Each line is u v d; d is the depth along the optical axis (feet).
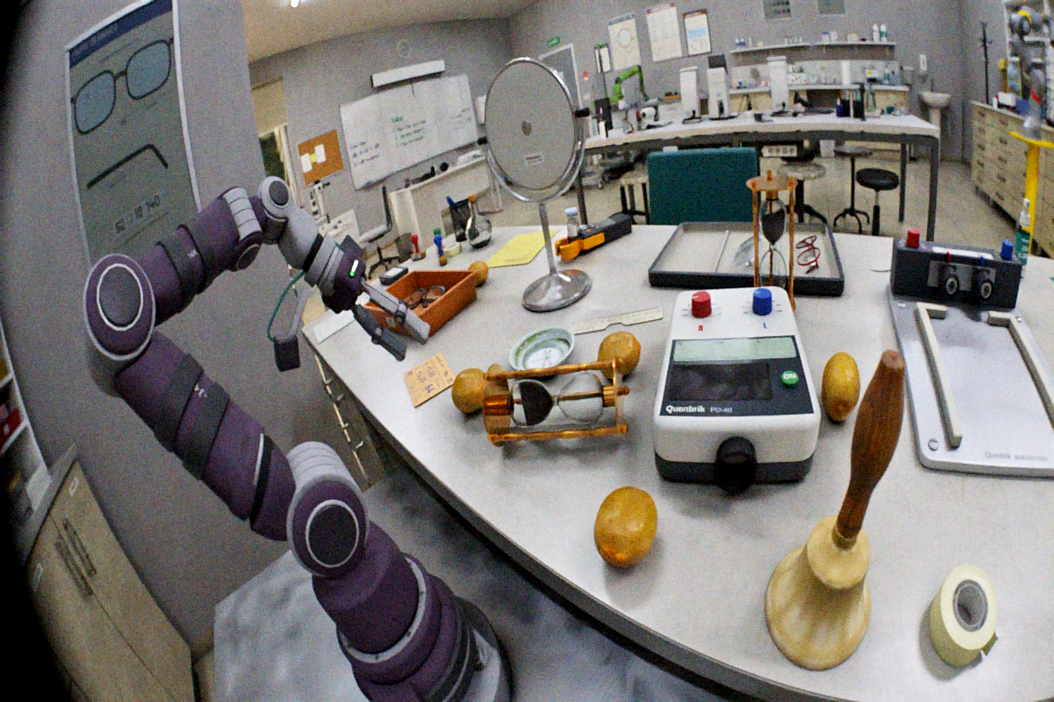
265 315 3.336
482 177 18.676
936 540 0.518
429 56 21.018
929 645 0.360
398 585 0.774
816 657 0.476
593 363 1.160
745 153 3.546
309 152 15.512
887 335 1.171
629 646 1.078
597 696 0.950
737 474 0.886
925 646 0.365
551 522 0.985
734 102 17.041
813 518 0.754
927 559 0.502
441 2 18.297
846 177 12.037
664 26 19.520
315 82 15.267
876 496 0.709
